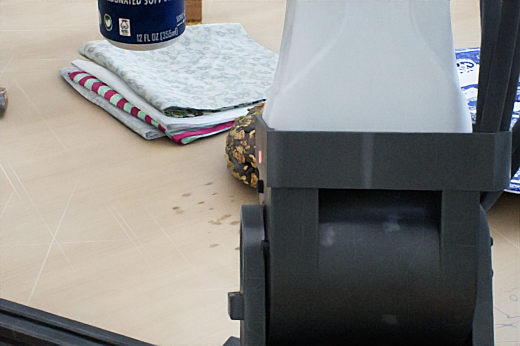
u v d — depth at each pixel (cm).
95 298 59.6
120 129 79.2
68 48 93.6
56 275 61.6
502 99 32.4
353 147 33.0
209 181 72.2
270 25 100.0
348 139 33.0
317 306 34.5
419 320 35.0
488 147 32.6
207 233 66.1
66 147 76.3
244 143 70.1
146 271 62.1
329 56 33.5
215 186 71.5
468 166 32.7
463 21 101.7
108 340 52.9
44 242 64.8
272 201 33.7
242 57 87.9
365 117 33.8
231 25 93.6
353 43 33.5
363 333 35.4
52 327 54.1
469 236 34.2
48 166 73.7
